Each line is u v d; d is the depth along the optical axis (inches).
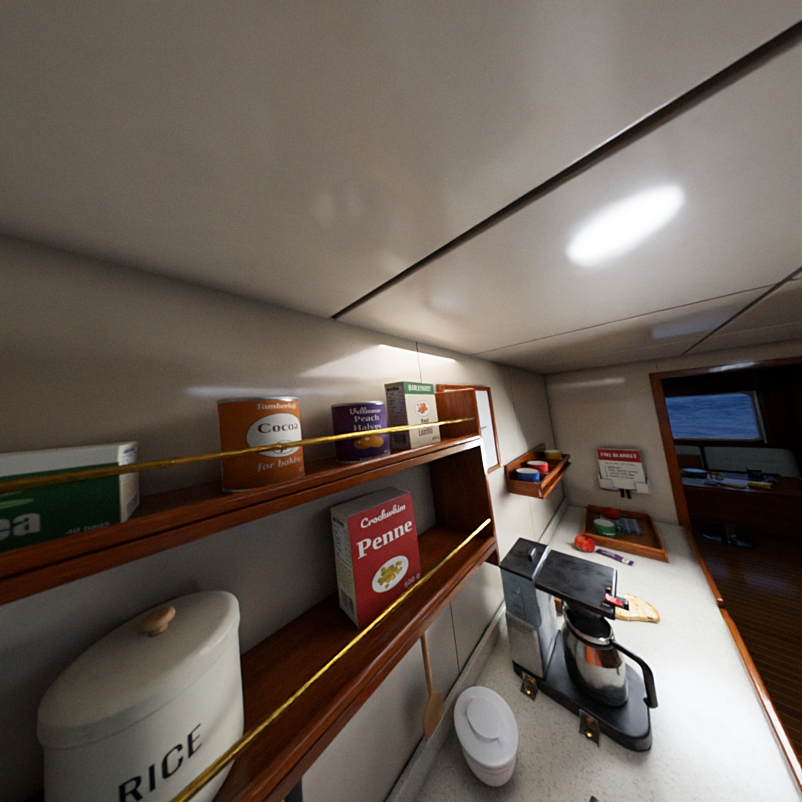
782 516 68.86
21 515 5.76
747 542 81.52
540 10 4.38
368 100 5.47
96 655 7.21
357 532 12.81
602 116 6.10
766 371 102.69
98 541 5.44
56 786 5.67
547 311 19.12
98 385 9.41
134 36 4.35
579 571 23.31
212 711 7.24
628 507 53.14
